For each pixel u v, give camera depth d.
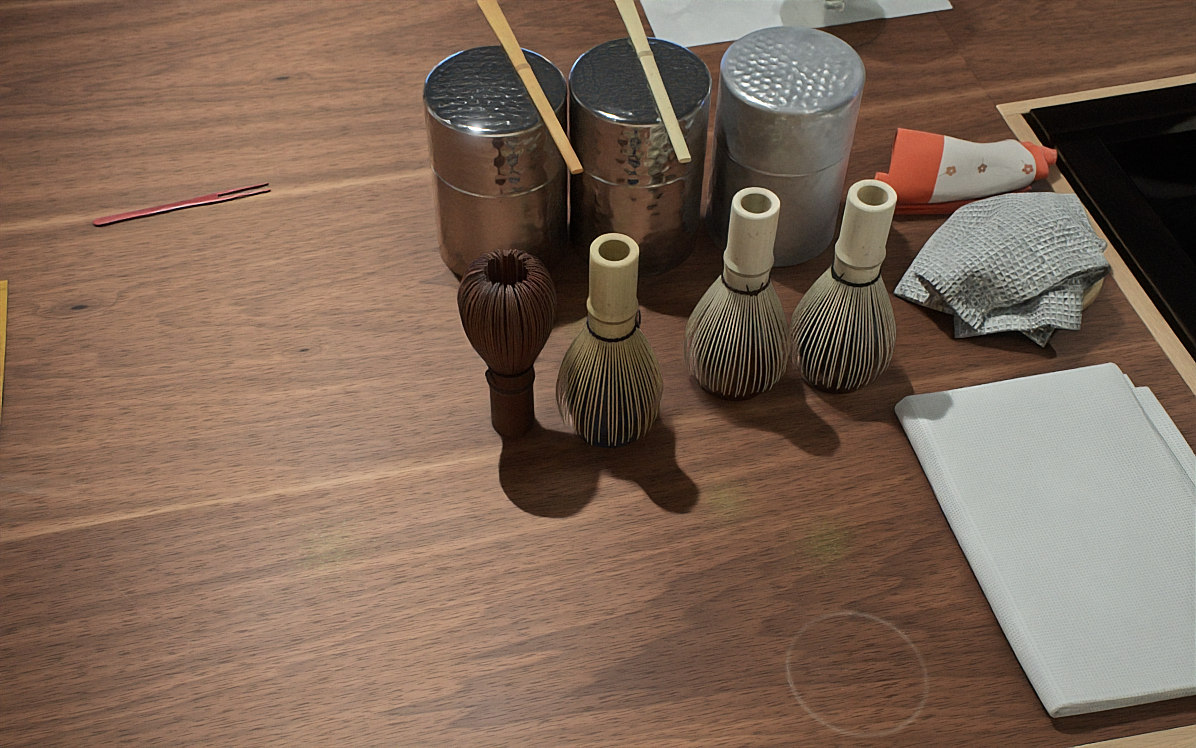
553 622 0.651
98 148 0.877
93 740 0.614
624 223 0.771
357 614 0.654
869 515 0.691
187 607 0.657
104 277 0.802
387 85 0.921
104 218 0.831
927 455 0.701
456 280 0.801
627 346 0.672
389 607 0.657
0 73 0.926
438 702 0.624
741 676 0.633
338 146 0.880
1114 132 0.881
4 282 0.798
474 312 0.644
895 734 0.614
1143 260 0.801
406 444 0.721
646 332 0.774
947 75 0.926
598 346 0.675
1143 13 0.968
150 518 0.691
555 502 0.697
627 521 0.689
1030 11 0.972
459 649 0.642
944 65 0.933
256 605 0.658
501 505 0.695
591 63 0.749
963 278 0.751
